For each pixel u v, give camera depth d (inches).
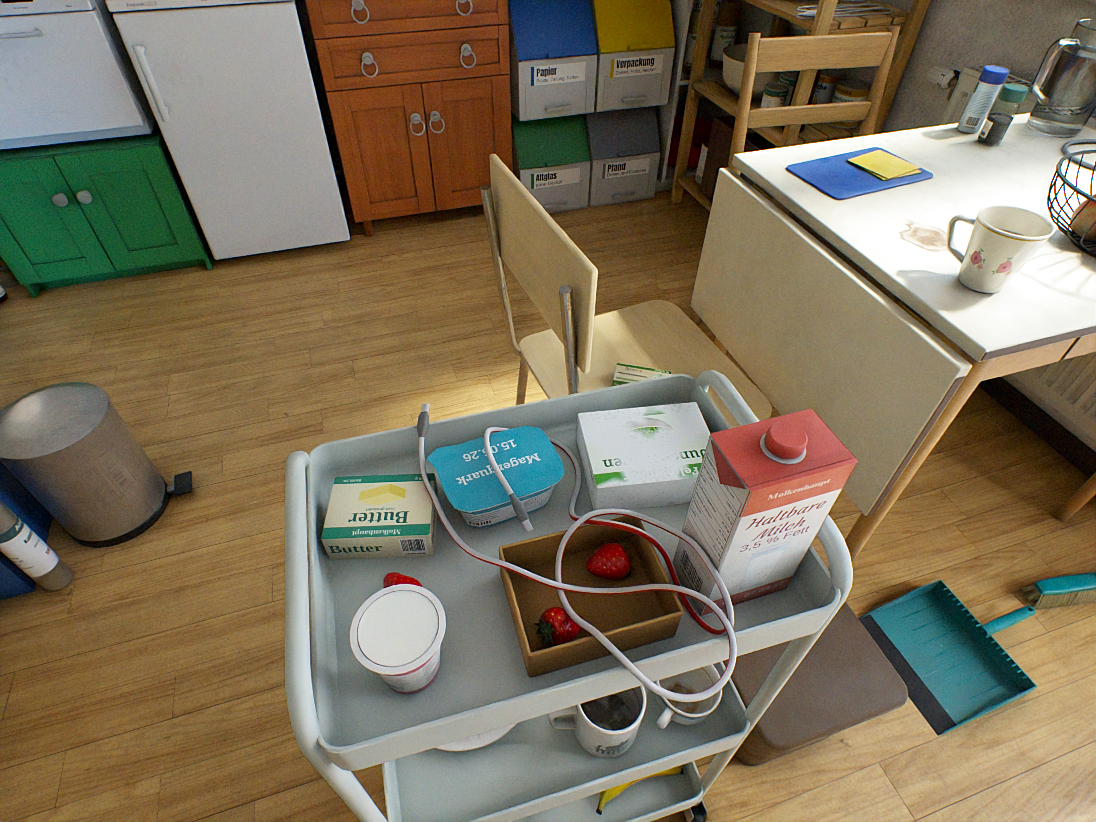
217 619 52.13
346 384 72.56
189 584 54.37
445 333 79.43
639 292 86.19
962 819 42.45
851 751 45.38
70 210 77.73
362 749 17.47
